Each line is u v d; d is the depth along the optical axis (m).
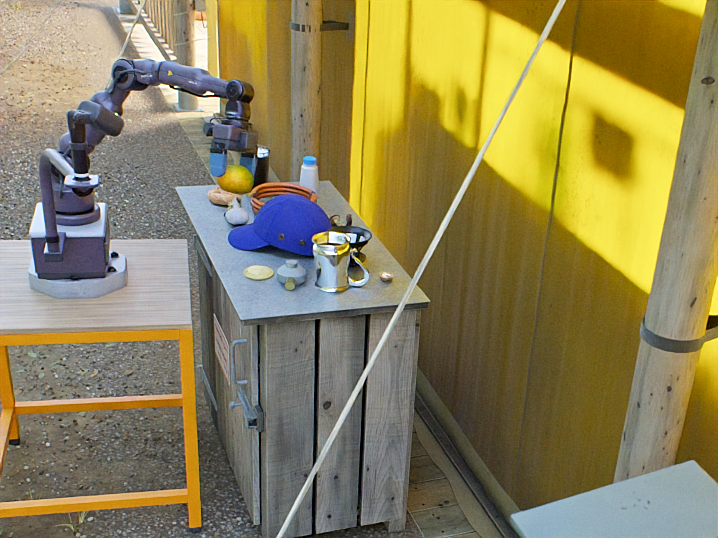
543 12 2.512
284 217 2.688
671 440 1.948
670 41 2.062
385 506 2.906
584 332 2.529
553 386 2.712
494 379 3.046
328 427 2.693
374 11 3.619
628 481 1.373
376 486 2.857
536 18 2.549
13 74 6.561
